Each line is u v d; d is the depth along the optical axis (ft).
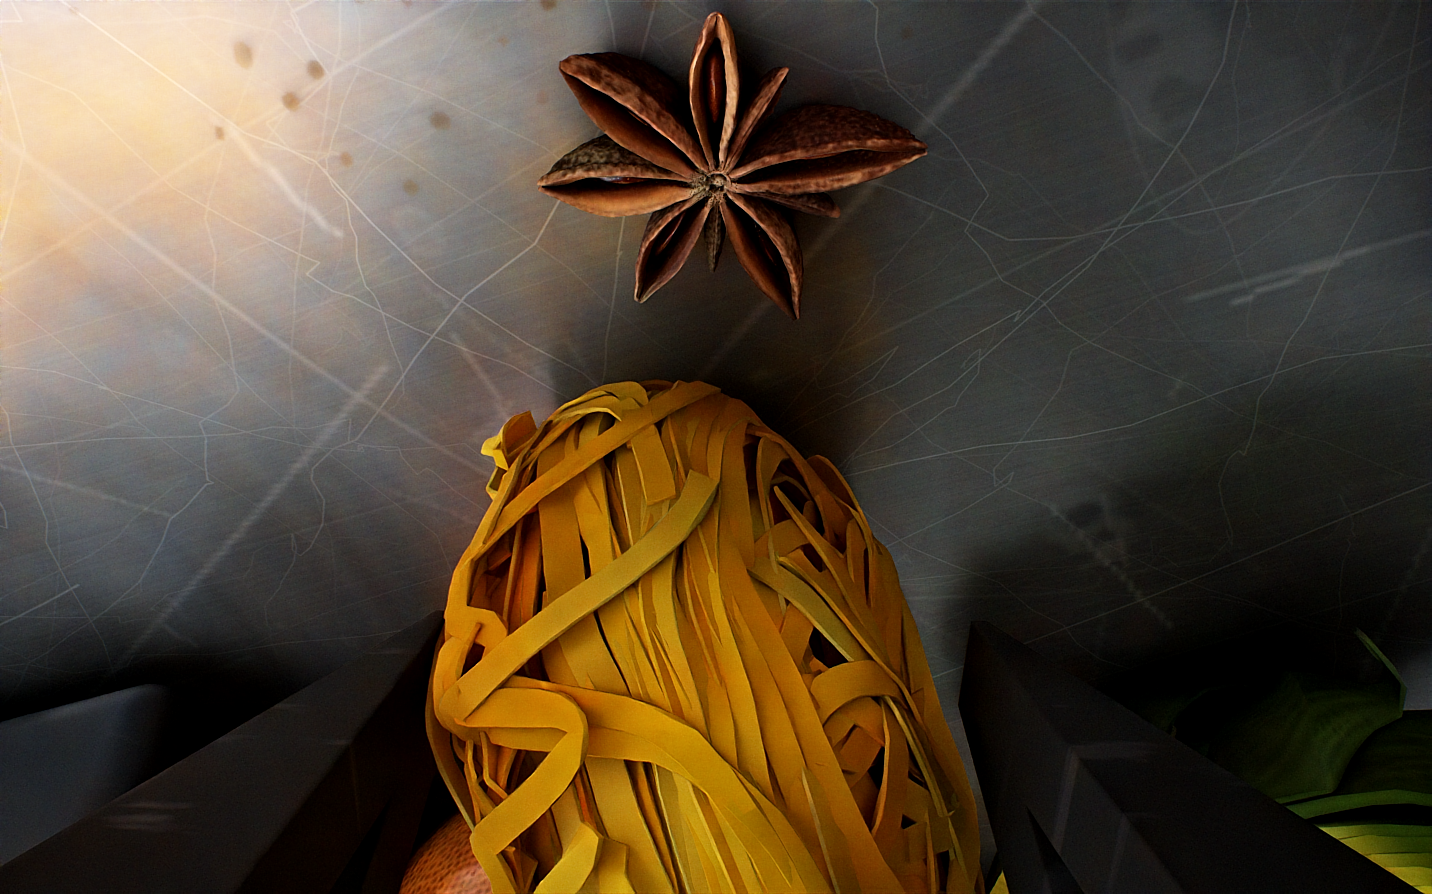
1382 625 0.578
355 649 0.589
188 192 0.399
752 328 0.442
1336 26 0.361
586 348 0.448
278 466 0.494
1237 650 0.593
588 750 0.303
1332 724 0.502
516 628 0.329
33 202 0.402
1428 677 0.609
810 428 0.480
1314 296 0.434
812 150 0.358
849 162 0.370
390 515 0.517
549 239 0.412
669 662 0.306
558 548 0.337
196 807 0.265
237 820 0.261
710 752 0.297
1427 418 0.479
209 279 0.425
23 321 0.438
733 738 0.303
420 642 0.348
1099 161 0.392
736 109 0.348
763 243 0.390
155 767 0.535
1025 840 0.333
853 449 0.489
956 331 0.444
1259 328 0.444
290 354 0.450
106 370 0.456
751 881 0.293
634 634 0.307
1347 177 0.398
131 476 0.498
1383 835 0.487
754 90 0.356
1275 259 0.422
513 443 0.417
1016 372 0.459
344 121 0.380
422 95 0.373
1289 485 0.506
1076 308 0.436
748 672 0.311
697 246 0.415
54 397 0.465
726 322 0.440
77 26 0.359
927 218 0.407
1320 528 0.527
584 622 0.315
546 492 0.347
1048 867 0.320
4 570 0.541
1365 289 0.432
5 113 0.379
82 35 0.361
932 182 0.397
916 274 0.424
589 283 0.426
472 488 0.505
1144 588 0.557
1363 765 0.493
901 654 0.431
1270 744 0.512
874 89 0.373
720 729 0.304
